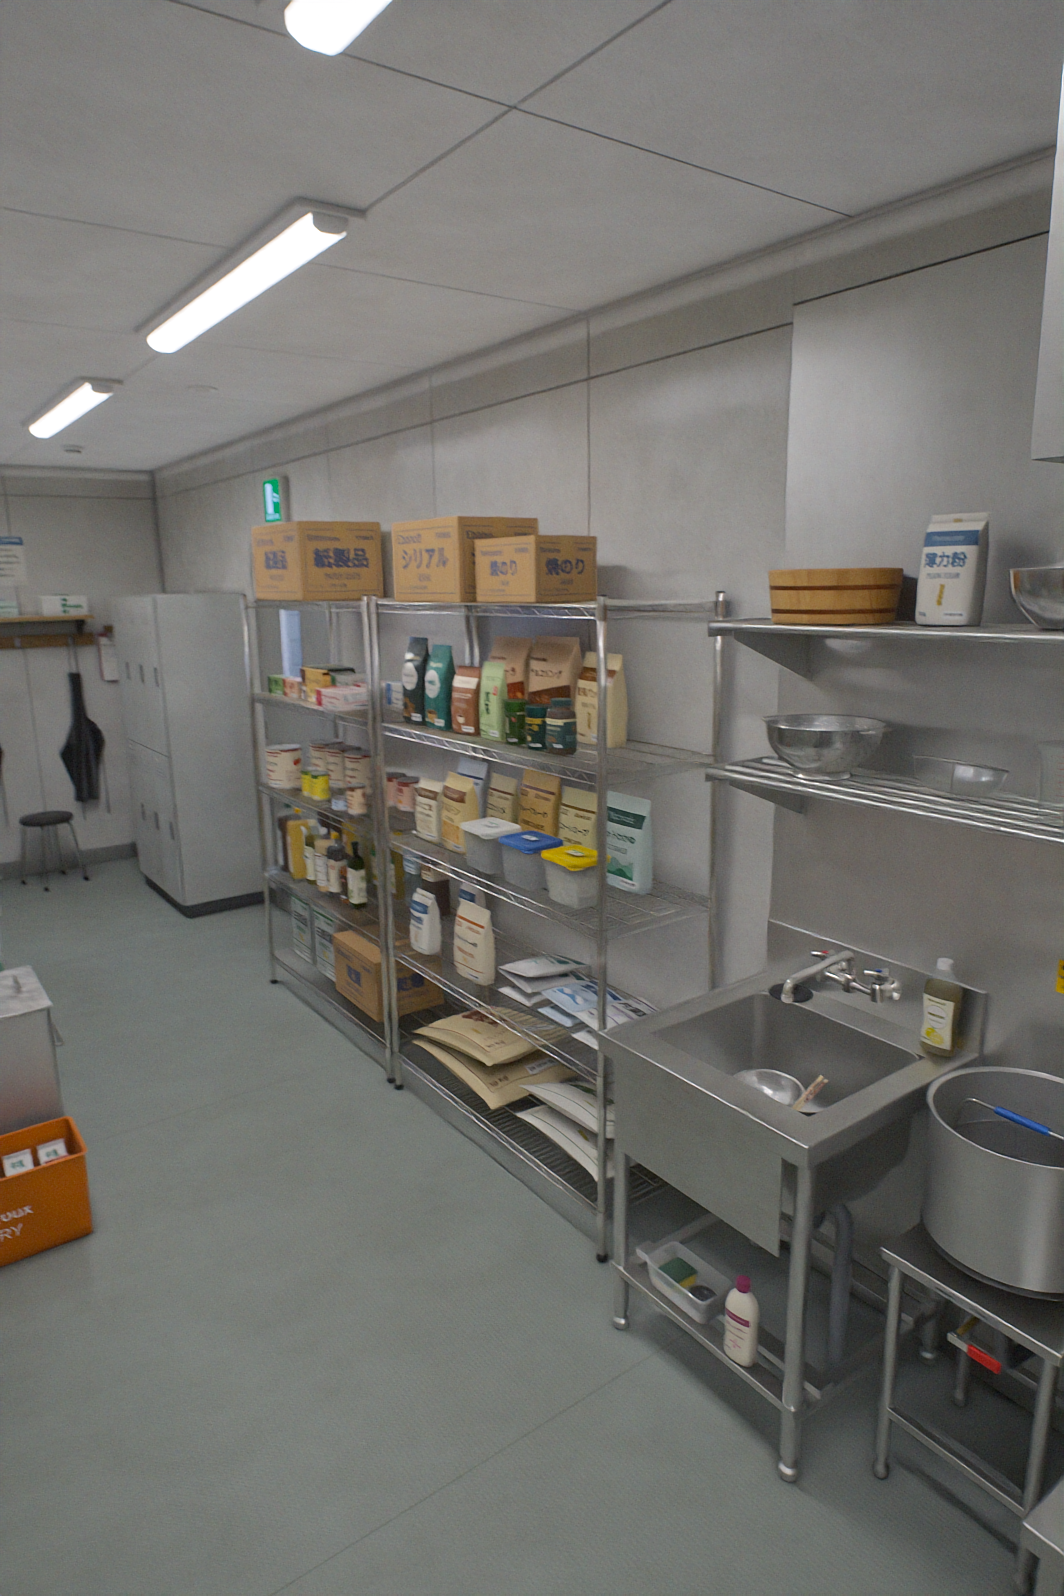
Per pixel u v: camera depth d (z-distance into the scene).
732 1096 1.981
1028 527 1.889
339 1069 3.752
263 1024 4.148
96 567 6.326
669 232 2.164
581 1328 2.428
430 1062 3.491
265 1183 3.043
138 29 1.328
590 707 2.759
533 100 1.553
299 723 5.010
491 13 1.309
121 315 2.736
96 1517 1.948
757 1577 1.808
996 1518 1.910
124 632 5.620
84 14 1.289
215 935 5.216
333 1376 2.293
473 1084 3.235
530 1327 2.434
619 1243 2.366
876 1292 2.274
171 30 1.332
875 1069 2.234
